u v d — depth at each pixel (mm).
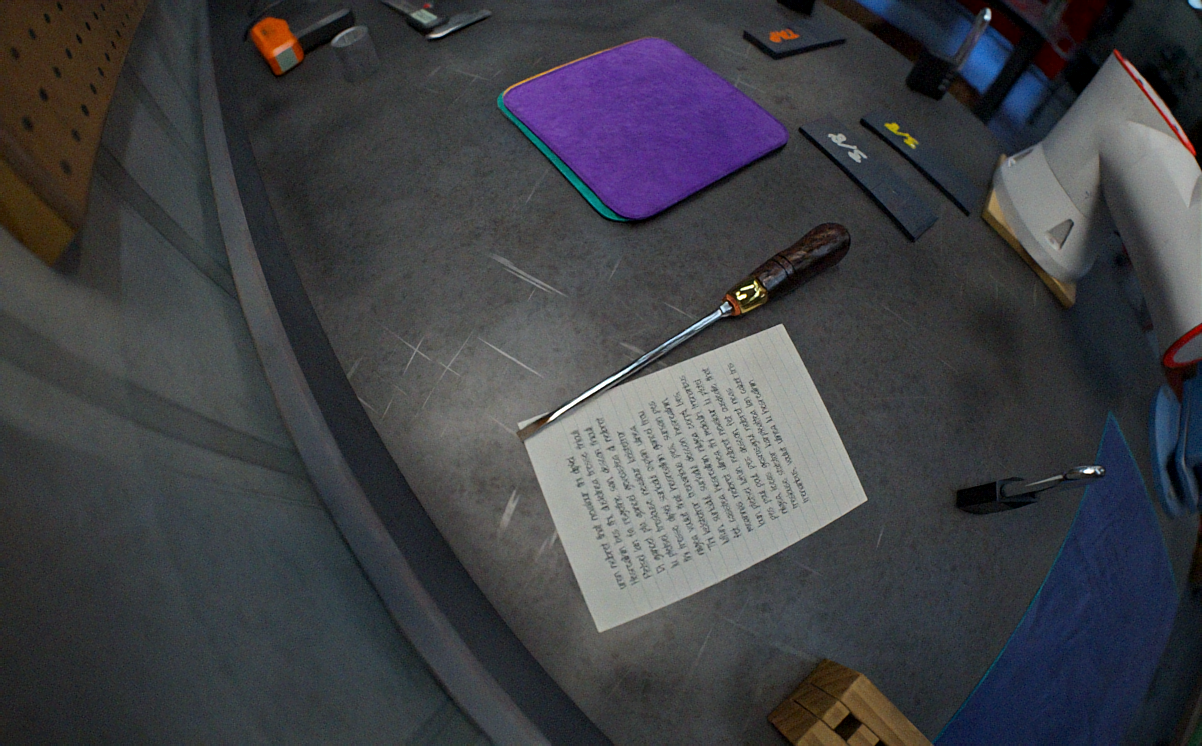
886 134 364
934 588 233
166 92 237
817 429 269
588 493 254
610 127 340
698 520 250
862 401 276
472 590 217
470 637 167
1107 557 228
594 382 276
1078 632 207
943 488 256
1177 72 1680
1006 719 189
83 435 78
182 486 110
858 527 248
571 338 286
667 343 275
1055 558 233
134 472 89
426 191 325
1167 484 233
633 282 300
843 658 220
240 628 96
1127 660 183
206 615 86
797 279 283
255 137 357
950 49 2112
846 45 433
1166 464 239
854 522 250
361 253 305
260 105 377
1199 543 929
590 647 224
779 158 347
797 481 258
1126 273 1540
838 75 404
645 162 327
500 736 141
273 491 185
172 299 161
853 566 240
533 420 267
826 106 380
